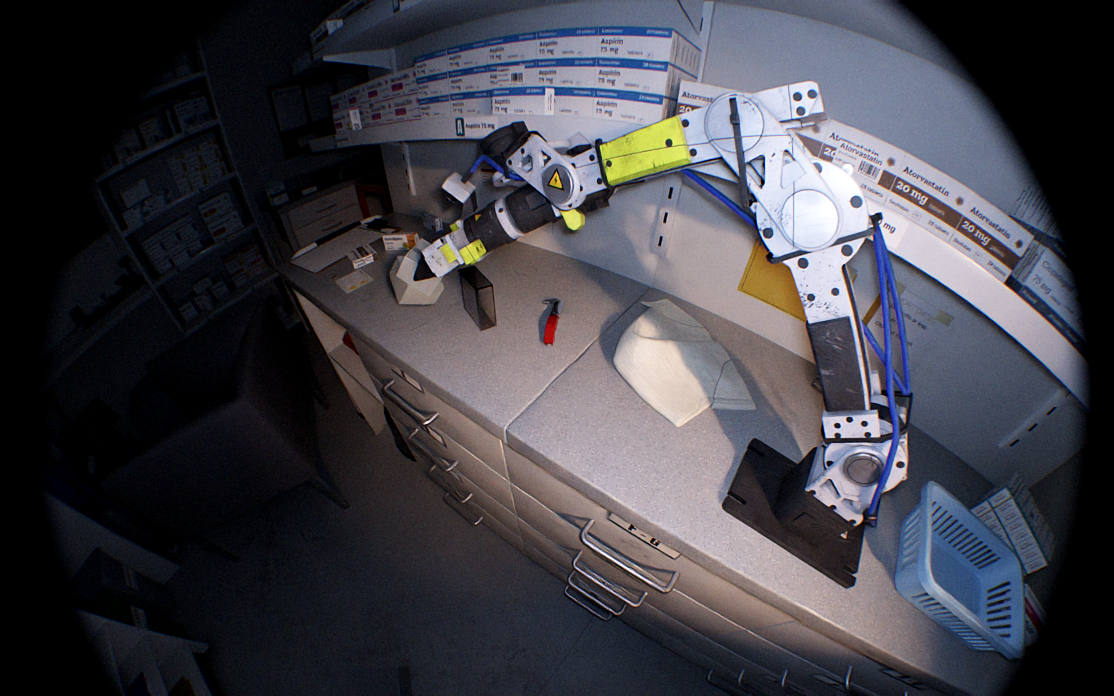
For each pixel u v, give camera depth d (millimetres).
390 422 1293
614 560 472
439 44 505
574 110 381
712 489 385
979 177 190
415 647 942
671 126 195
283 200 1424
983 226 169
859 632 257
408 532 1215
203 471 702
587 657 961
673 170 268
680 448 423
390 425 1292
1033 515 227
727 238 524
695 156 204
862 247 380
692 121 187
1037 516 224
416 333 557
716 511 366
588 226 680
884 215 204
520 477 583
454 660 929
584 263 743
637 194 568
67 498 453
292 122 1376
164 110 604
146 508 602
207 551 1010
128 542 677
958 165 205
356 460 1406
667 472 400
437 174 810
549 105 349
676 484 389
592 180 277
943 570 283
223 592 918
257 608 917
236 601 911
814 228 172
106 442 787
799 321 532
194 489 707
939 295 327
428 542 1196
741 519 354
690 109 311
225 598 905
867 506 248
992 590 243
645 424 447
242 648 800
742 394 485
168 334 1345
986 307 171
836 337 205
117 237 808
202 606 852
